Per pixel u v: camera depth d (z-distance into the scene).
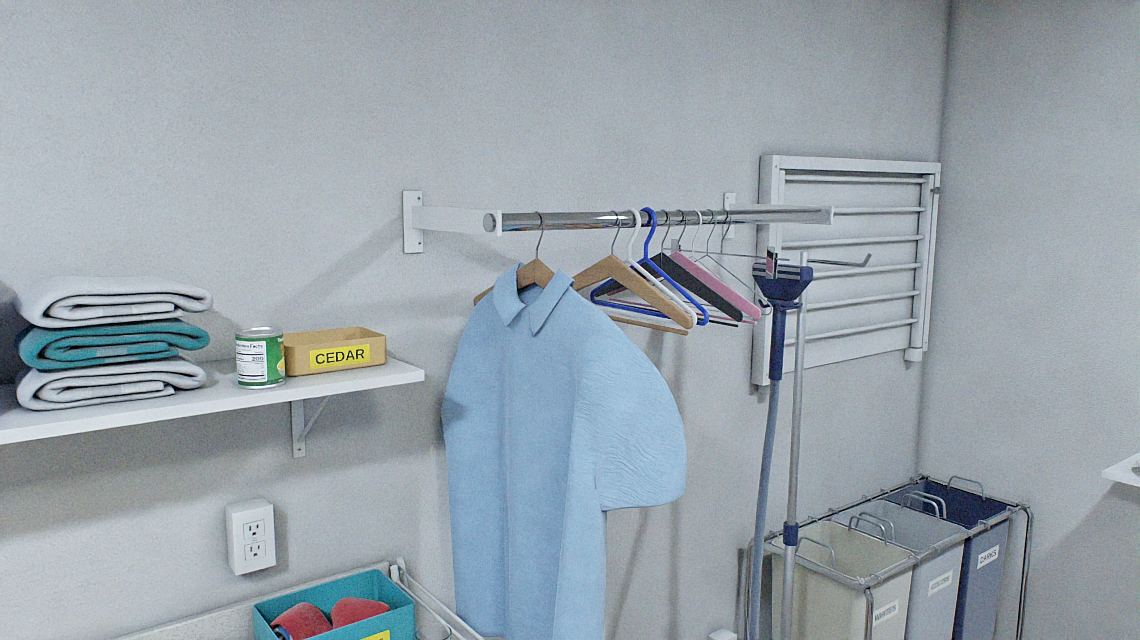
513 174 1.721
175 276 1.345
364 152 1.516
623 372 1.255
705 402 2.177
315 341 1.408
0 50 1.168
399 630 1.439
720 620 2.329
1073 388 2.466
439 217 1.494
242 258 1.406
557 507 1.417
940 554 2.308
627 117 1.892
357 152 1.508
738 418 2.269
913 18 2.550
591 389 1.259
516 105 1.705
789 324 2.344
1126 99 2.295
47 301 1.053
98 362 1.095
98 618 1.337
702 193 2.074
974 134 2.640
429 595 1.546
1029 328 2.554
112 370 1.114
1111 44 2.313
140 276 1.232
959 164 2.687
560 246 1.820
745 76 2.118
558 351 1.353
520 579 1.497
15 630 1.267
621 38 1.853
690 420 2.150
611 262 1.515
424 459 1.674
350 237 1.520
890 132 2.549
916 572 2.253
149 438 1.351
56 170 1.227
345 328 1.438
